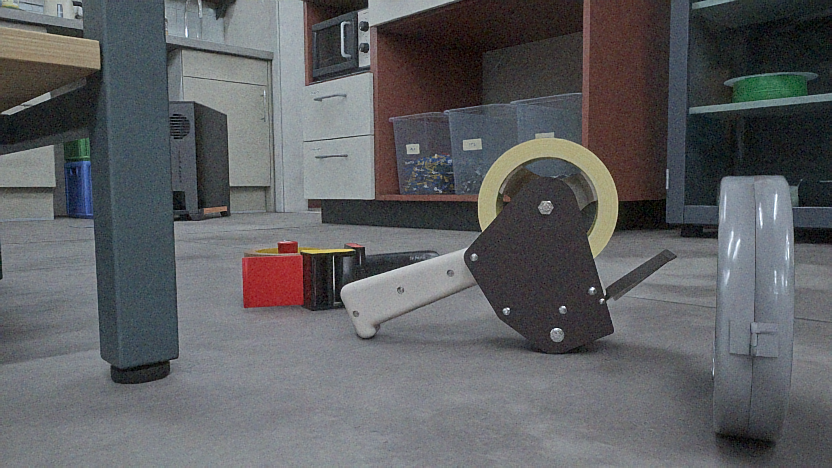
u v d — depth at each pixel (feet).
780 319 0.854
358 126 6.924
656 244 4.545
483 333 1.814
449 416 1.157
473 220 6.099
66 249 4.598
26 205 9.330
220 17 12.908
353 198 7.070
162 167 1.370
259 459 0.981
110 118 1.293
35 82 1.419
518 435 1.066
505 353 1.593
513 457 0.979
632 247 4.338
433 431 1.086
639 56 5.450
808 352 1.579
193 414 1.181
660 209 6.180
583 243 1.541
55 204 11.040
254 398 1.268
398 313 1.719
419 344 1.693
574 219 1.541
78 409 1.216
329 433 1.082
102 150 1.321
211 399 1.265
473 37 7.090
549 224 1.557
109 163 1.300
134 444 1.045
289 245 2.437
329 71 7.407
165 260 1.385
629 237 5.194
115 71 1.294
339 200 7.644
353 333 1.830
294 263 2.216
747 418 0.927
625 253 3.953
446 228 6.369
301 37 11.820
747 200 0.941
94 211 1.385
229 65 11.176
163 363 1.419
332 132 7.276
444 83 7.448
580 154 1.534
